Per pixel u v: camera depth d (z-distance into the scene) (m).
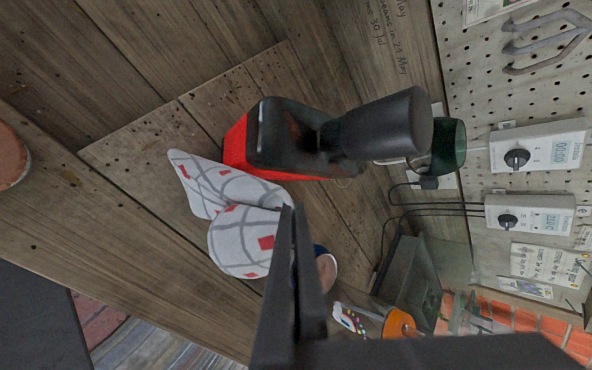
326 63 0.392
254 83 0.290
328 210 0.408
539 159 0.339
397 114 0.113
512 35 0.287
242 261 0.117
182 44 0.254
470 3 0.287
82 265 0.183
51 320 0.238
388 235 0.590
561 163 0.326
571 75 0.282
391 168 0.570
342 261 0.444
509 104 0.341
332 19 0.390
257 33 0.322
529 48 0.263
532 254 0.520
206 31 0.272
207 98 0.249
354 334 0.486
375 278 0.546
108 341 0.812
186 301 0.240
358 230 0.483
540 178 0.392
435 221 0.620
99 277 0.190
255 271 0.124
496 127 0.373
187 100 0.234
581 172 0.351
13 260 0.158
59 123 0.190
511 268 0.592
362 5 0.349
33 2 0.178
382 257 0.569
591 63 0.266
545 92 0.308
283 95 0.325
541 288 0.585
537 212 0.402
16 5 0.172
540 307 0.628
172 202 0.228
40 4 0.180
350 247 0.463
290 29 0.328
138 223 0.208
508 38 0.291
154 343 0.917
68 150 0.179
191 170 0.145
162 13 0.239
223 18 0.286
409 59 0.366
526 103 0.328
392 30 0.350
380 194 0.550
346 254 0.454
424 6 0.308
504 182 0.435
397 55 0.372
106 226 0.192
